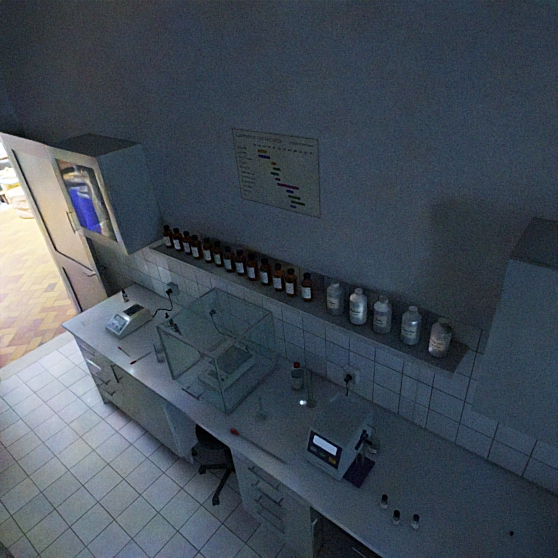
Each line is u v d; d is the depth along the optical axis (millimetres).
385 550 1632
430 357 1646
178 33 1872
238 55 1725
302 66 1566
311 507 1848
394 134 1467
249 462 2139
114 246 2645
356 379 2182
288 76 1624
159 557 2495
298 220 1956
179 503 2765
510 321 1197
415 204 1543
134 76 2206
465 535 1657
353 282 1923
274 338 2397
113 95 2404
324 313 1931
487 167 1326
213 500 2717
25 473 3034
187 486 2862
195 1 1731
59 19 2381
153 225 2671
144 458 3069
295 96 1647
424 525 1700
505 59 1162
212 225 2401
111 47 2211
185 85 2001
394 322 1842
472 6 1153
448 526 1690
